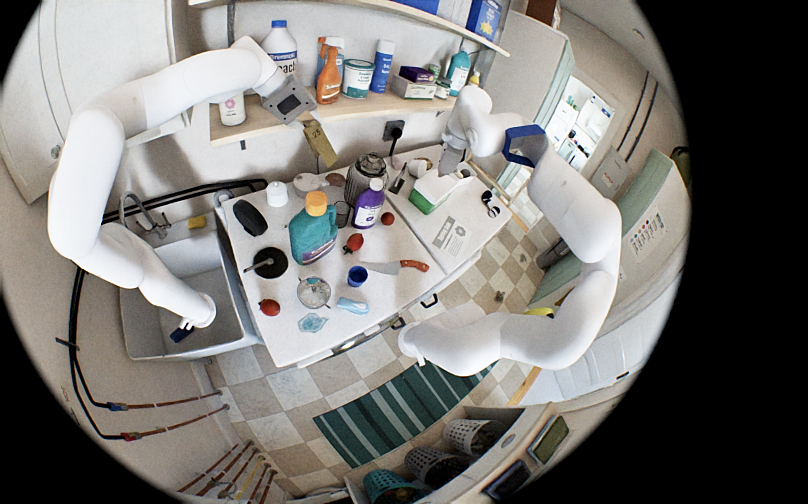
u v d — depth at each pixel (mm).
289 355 508
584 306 105
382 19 689
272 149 920
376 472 479
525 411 359
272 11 514
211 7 410
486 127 306
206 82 246
